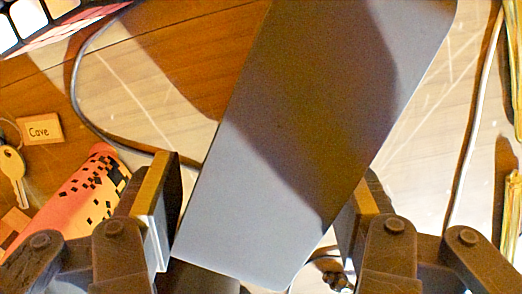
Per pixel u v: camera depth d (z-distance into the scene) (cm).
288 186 9.5
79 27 16.7
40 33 12.8
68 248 8.1
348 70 8.0
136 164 21.8
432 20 7.4
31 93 19.8
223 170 9.3
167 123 20.5
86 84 19.5
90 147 21.4
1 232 21.7
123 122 20.6
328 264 25.1
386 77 8.1
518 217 21.2
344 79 8.1
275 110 8.5
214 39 18.3
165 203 10.3
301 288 26.3
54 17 12.4
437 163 21.1
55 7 12.2
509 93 18.9
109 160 20.2
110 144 20.9
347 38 7.7
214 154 9.1
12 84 19.6
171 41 18.4
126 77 19.3
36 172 22.5
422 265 8.0
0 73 19.2
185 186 22.4
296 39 7.7
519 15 15.5
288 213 9.9
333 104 8.4
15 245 12.7
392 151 20.9
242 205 9.8
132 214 8.9
